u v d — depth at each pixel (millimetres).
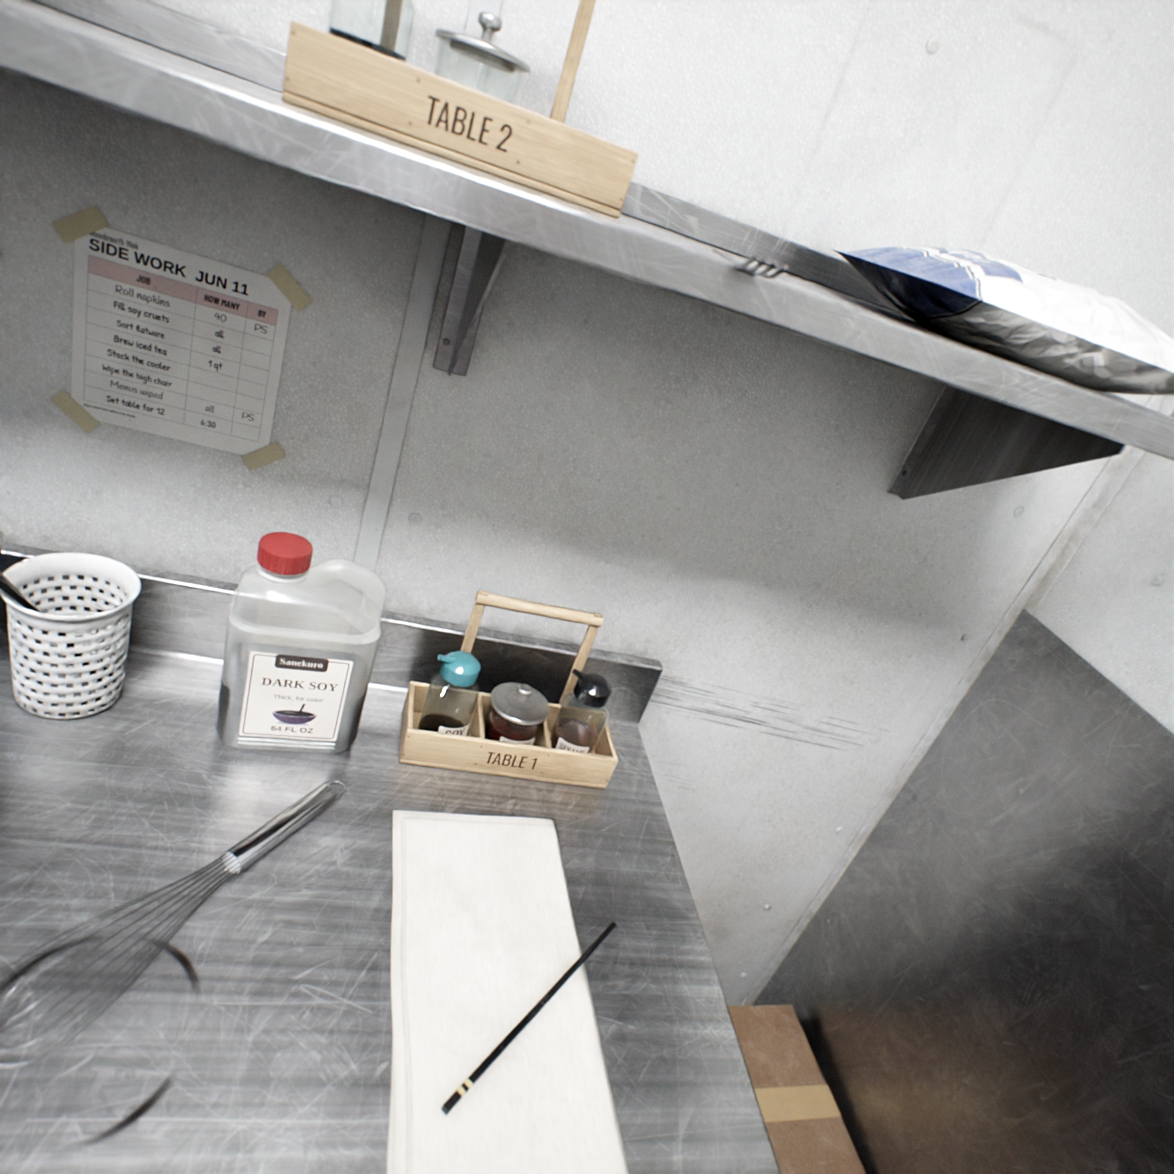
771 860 1317
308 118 452
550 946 720
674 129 732
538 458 881
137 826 694
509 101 700
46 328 737
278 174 702
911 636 1105
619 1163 578
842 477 954
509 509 908
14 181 675
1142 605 943
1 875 620
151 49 569
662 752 1146
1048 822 1002
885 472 960
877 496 976
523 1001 664
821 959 1366
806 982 1392
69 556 782
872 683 1141
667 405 872
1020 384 612
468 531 914
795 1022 1348
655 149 738
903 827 1242
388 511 886
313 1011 604
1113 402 634
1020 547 1053
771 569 1008
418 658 954
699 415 884
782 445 919
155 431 799
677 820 1228
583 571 966
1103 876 921
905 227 811
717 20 693
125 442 802
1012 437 815
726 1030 703
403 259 754
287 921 662
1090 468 1004
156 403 785
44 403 770
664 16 685
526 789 891
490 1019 641
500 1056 618
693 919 803
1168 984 834
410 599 949
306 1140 531
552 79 696
